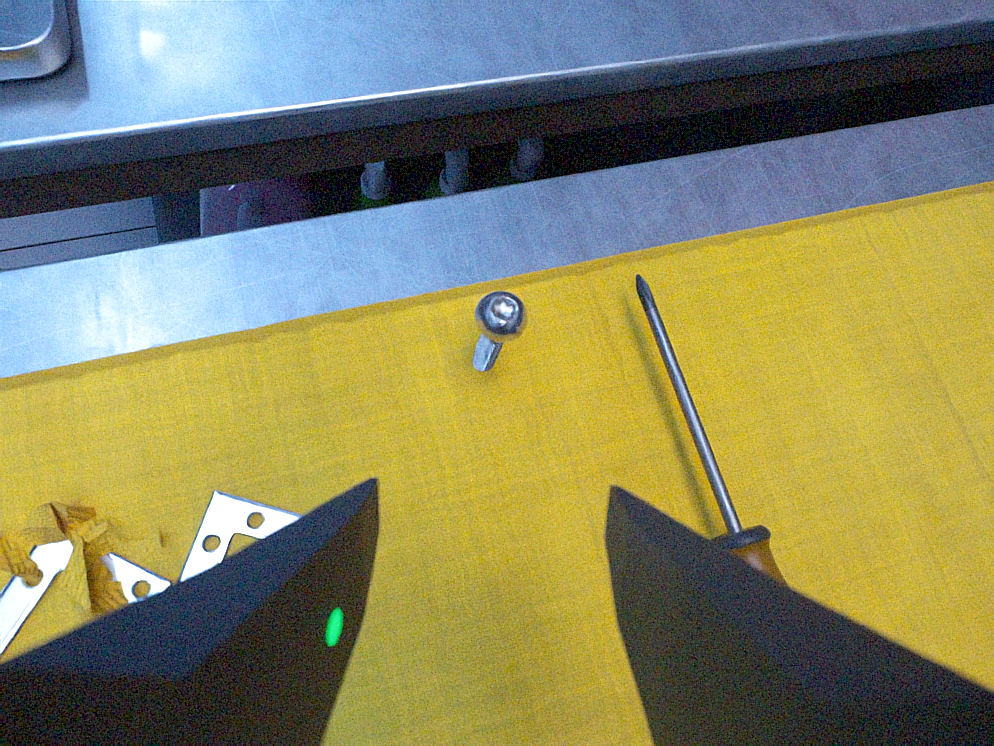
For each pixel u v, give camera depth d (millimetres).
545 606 210
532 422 228
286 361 222
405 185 1067
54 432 204
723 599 68
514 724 198
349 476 213
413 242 244
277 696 70
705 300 254
